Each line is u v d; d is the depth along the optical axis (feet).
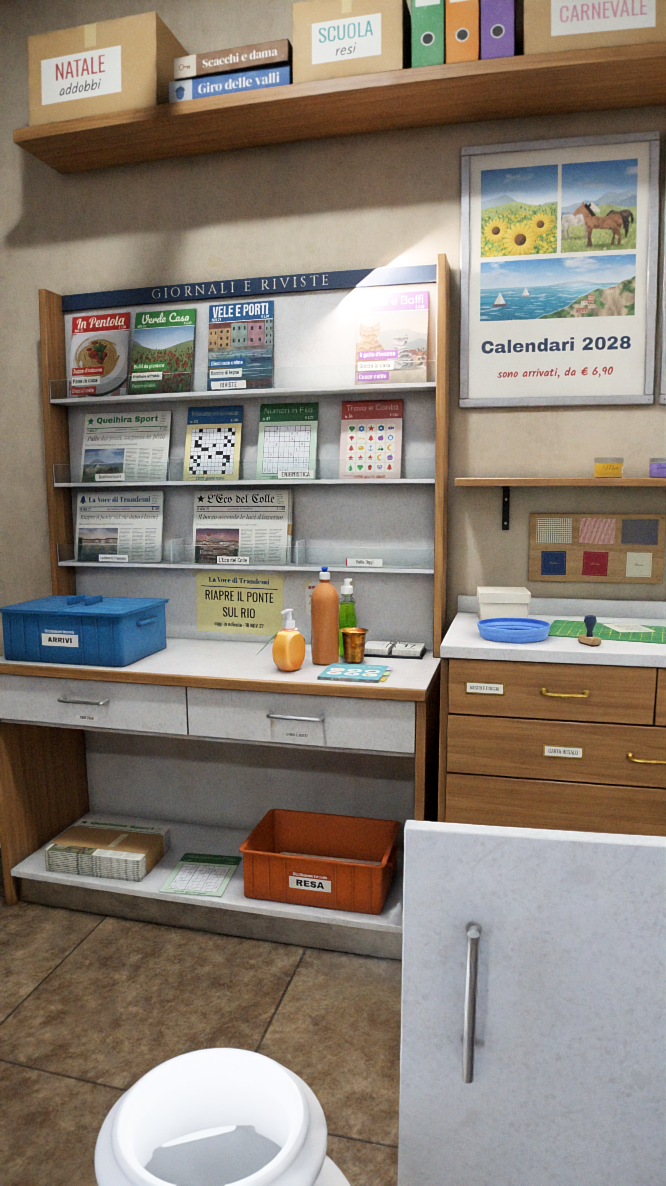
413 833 2.391
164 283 7.836
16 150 8.038
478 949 2.269
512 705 5.860
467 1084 2.483
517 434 7.186
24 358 8.362
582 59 5.822
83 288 8.069
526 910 2.355
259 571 7.949
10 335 8.366
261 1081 2.727
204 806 8.511
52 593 8.209
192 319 7.696
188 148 7.393
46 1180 4.380
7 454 8.586
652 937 2.288
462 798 6.064
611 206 6.671
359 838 7.595
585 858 2.294
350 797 8.057
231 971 6.503
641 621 6.916
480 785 6.012
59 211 8.013
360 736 6.332
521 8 6.622
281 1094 2.646
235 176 7.494
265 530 7.715
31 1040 5.606
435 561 7.132
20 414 8.472
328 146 7.229
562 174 6.732
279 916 6.783
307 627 7.906
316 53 6.341
